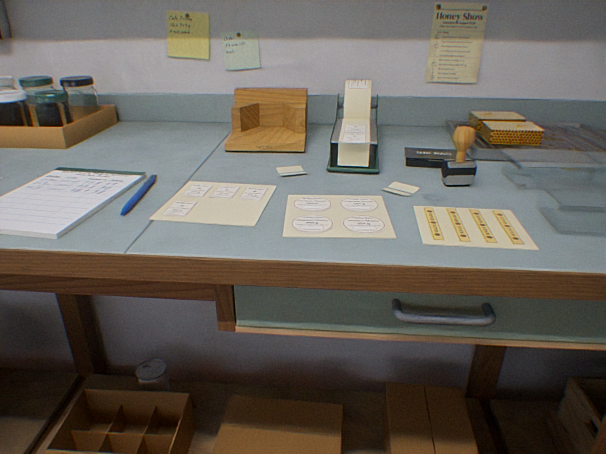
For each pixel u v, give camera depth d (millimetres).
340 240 507
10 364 1433
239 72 991
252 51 967
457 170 640
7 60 1022
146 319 1304
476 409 1182
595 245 494
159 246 495
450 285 461
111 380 1279
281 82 993
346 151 695
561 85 945
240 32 953
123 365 1390
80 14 967
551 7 885
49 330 1357
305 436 965
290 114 866
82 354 1278
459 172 641
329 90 991
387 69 962
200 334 1310
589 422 1087
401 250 485
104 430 1120
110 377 1289
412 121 986
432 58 941
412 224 543
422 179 684
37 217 547
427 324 534
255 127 898
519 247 488
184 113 1022
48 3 963
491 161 764
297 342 1293
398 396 1064
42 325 1351
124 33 976
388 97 969
